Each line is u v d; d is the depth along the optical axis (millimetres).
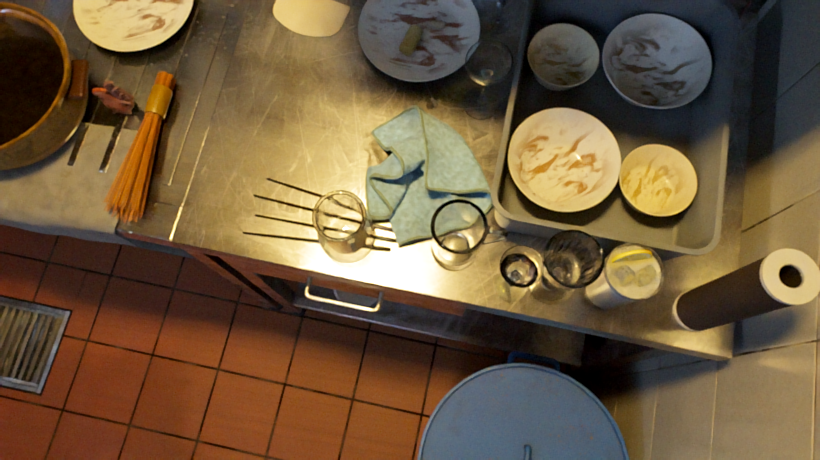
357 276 951
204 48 1066
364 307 1054
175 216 984
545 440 1218
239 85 1045
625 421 1374
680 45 997
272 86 1044
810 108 871
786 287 683
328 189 991
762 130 1002
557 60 1032
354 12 1080
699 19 982
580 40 1007
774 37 1028
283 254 963
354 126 1020
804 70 909
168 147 1017
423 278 948
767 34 1057
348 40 1065
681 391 1110
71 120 987
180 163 1008
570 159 982
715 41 977
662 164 961
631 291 797
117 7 1081
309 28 1070
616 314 926
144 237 987
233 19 1081
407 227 951
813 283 684
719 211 852
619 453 1209
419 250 960
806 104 884
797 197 857
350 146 1010
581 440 1217
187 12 1059
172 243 985
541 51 1029
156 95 1005
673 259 948
